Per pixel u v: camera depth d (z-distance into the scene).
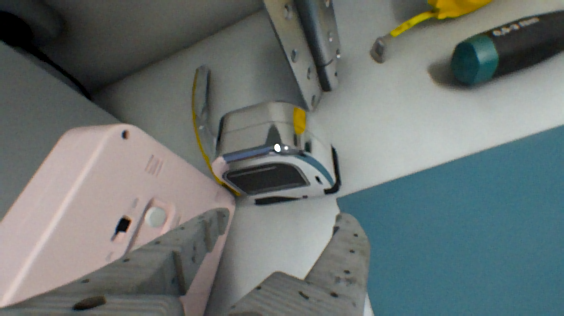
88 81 0.458
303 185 0.189
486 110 0.200
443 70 0.232
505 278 0.145
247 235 0.218
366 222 0.187
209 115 0.319
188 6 0.389
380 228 0.182
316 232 0.198
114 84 0.460
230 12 0.408
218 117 0.310
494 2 0.250
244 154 0.153
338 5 0.340
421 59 0.247
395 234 0.177
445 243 0.164
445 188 0.180
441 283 0.154
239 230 0.223
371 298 0.163
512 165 0.173
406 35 0.269
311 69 0.235
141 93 0.408
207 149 0.262
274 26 0.175
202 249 0.091
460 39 0.242
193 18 0.405
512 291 0.142
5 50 0.239
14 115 0.227
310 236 0.199
